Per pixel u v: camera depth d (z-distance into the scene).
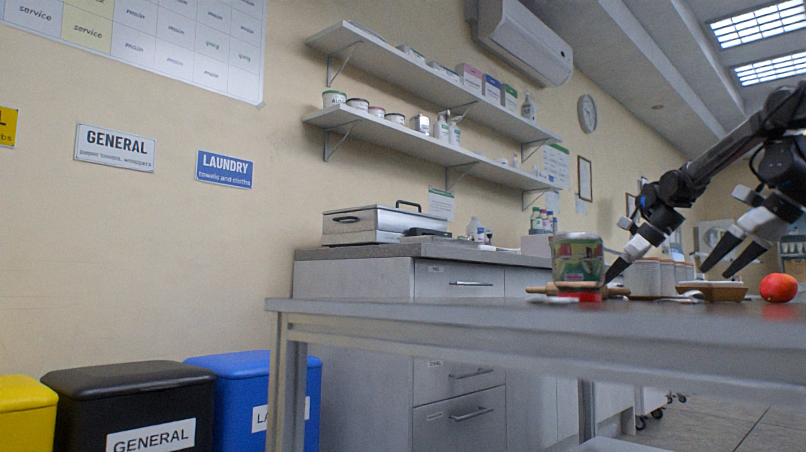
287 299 0.866
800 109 0.823
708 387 0.453
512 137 3.023
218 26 1.644
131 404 1.045
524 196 3.129
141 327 1.405
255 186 1.706
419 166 2.374
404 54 2.008
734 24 3.972
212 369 1.274
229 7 1.679
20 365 1.201
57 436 1.023
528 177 2.735
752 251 1.003
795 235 6.229
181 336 1.485
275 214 1.757
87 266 1.317
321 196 1.917
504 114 2.629
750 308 0.753
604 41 3.486
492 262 1.675
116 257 1.370
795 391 0.413
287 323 0.876
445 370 1.509
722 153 0.986
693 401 3.556
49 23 1.293
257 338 1.671
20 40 1.246
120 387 1.034
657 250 5.180
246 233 1.668
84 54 1.348
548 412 1.978
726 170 6.801
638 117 4.989
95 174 1.346
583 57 3.727
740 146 0.937
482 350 0.618
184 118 1.538
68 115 1.310
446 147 2.180
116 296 1.363
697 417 3.102
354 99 1.892
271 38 1.797
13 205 1.211
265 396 1.275
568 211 3.606
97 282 1.332
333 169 1.972
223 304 1.590
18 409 0.904
